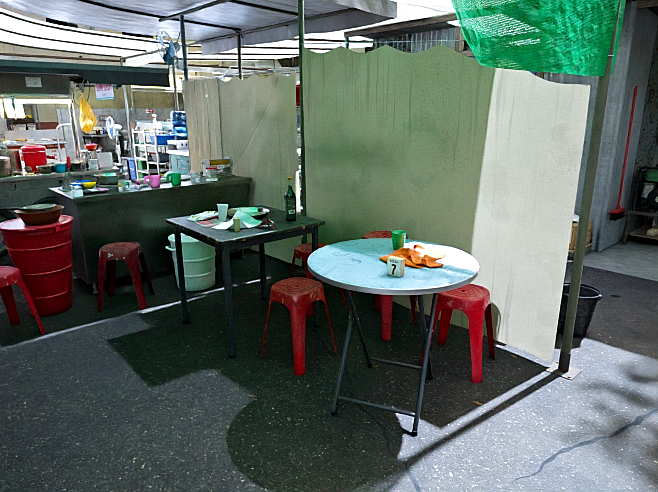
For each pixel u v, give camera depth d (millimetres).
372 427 2261
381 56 3307
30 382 2656
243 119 4736
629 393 2517
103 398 2504
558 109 2500
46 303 3478
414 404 2435
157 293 3939
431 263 2220
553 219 2624
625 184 5128
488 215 2925
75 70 4788
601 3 2101
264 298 3775
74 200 3644
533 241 2722
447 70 2950
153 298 3835
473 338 2598
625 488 1888
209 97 5077
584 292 3217
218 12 5300
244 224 2910
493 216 2901
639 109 4970
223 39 6800
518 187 2734
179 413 2375
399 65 3202
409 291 1925
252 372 2743
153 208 4100
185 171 7082
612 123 4670
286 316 3484
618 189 4990
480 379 2628
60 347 3048
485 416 2337
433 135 3108
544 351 2795
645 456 2060
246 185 4679
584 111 2417
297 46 8675
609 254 4898
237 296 3864
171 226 4241
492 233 2929
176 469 2005
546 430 2232
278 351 2979
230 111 4893
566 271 4402
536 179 2643
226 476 1964
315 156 4003
